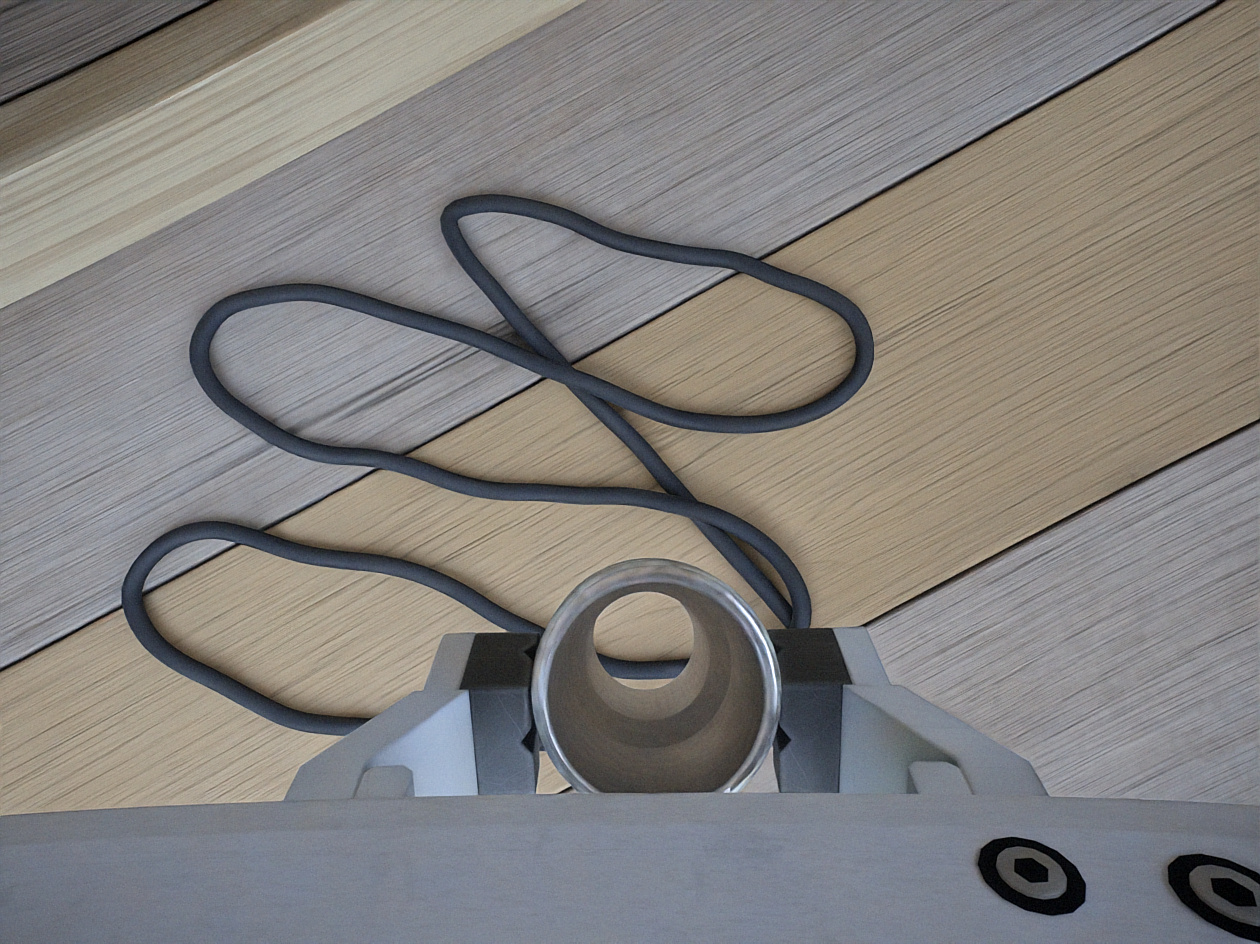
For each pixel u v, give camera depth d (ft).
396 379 1.206
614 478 1.192
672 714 0.563
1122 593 1.172
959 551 1.179
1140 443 1.183
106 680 1.190
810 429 1.191
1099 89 1.209
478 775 0.456
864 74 1.217
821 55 1.219
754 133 1.215
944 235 1.203
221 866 0.307
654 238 1.210
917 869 0.294
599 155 1.218
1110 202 1.201
